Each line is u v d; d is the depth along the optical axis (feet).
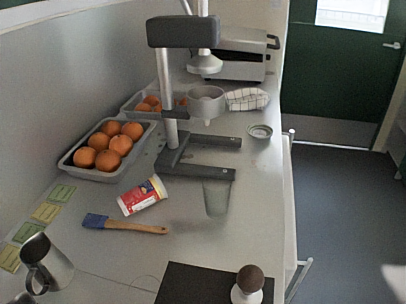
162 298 1.353
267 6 5.666
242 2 5.730
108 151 2.191
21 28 1.628
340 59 6.047
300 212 5.491
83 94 2.527
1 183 1.629
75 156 2.190
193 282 1.439
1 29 1.418
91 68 2.595
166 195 1.941
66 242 1.670
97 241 1.691
